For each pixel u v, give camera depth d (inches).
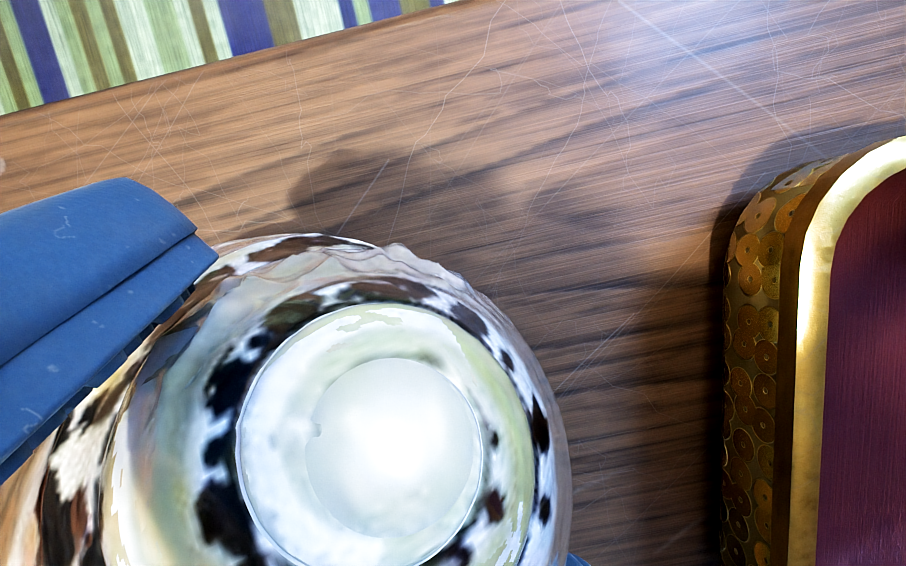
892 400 3.51
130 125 3.41
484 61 3.29
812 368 2.51
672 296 3.54
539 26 3.25
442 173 3.42
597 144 3.37
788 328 2.56
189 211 3.50
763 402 2.87
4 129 3.43
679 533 3.85
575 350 3.62
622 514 3.83
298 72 3.33
